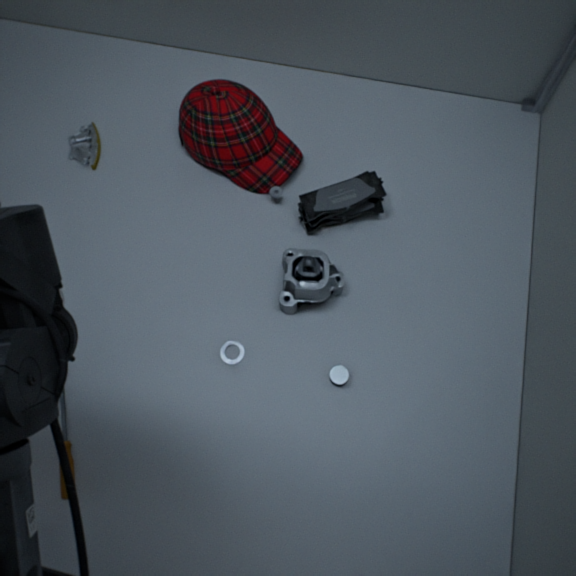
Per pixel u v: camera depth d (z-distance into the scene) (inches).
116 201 38.40
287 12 38.69
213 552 29.04
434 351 33.36
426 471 30.49
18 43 45.03
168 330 34.32
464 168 38.89
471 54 38.21
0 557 10.40
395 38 38.51
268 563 28.77
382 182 35.61
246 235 37.03
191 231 37.26
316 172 39.04
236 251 36.54
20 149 40.49
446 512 29.59
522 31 35.61
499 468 30.47
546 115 39.25
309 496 30.09
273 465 30.81
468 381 32.54
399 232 36.86
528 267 35.56
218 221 37.54
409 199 37.92
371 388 32.50
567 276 29.01
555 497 24.93
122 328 34.44
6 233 11.88
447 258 35.96
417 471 30.50
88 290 35.59
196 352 33.68
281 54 42.46
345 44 40.06
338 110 41.35
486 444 31.02
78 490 30.49
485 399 32.08
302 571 28.57
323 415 31.91
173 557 28.99
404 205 37.73
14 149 40.50
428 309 34.51
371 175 35.83
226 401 32.38
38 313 12.25
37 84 43.11
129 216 37.87
